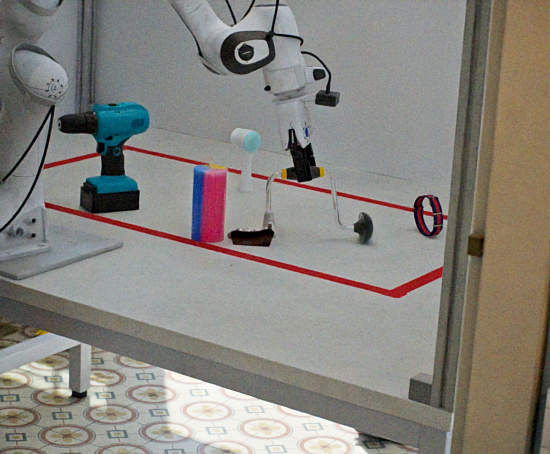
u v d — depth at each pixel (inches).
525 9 50.97
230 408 173.49
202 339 99.70
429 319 106.05
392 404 92.05
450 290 88.29
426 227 127.73
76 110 165.91
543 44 50.88
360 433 168.53
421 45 141.71
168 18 158.14
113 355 187.73
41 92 109.68
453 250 87.56
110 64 163.90
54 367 182.62
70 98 165.04
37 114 111.36
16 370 180.90
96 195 127.26
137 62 161.69
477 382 54.93
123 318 103.30
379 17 143.70
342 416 94.87
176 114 160.04
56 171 141.13
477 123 85.00
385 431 93.22
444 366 89.76
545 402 54.29
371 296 110.35
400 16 142.38
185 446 162.55
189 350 100.48
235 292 109.52
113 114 126.57
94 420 167.86
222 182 120.34
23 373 180.11
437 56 140.98
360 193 139.42
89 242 118.02
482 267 53.92
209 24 120.06
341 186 141.57
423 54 141.78
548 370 53.97
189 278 112.09
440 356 89.42
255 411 173.05
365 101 146.44
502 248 53.29
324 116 149.48
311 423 170.55
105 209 128.08
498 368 54.34
